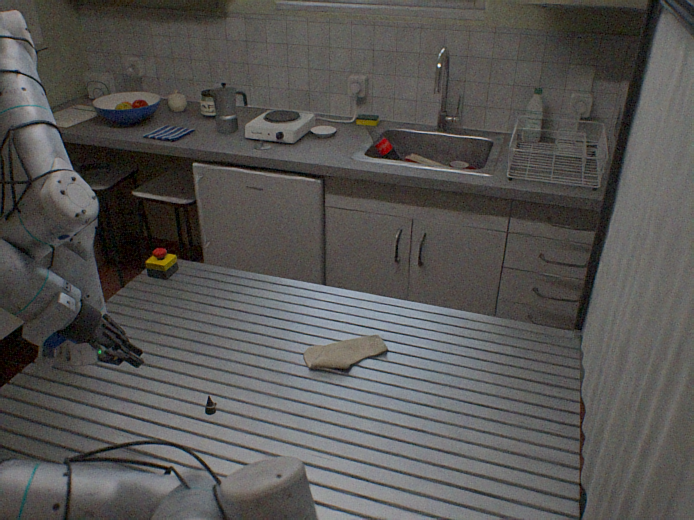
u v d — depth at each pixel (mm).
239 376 1489
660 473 680
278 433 1327
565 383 1472
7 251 1039
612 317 1192
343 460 1263
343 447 1293
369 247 2424
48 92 2894
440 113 2584
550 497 1184
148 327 1661
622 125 1361
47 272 1094
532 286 2281
